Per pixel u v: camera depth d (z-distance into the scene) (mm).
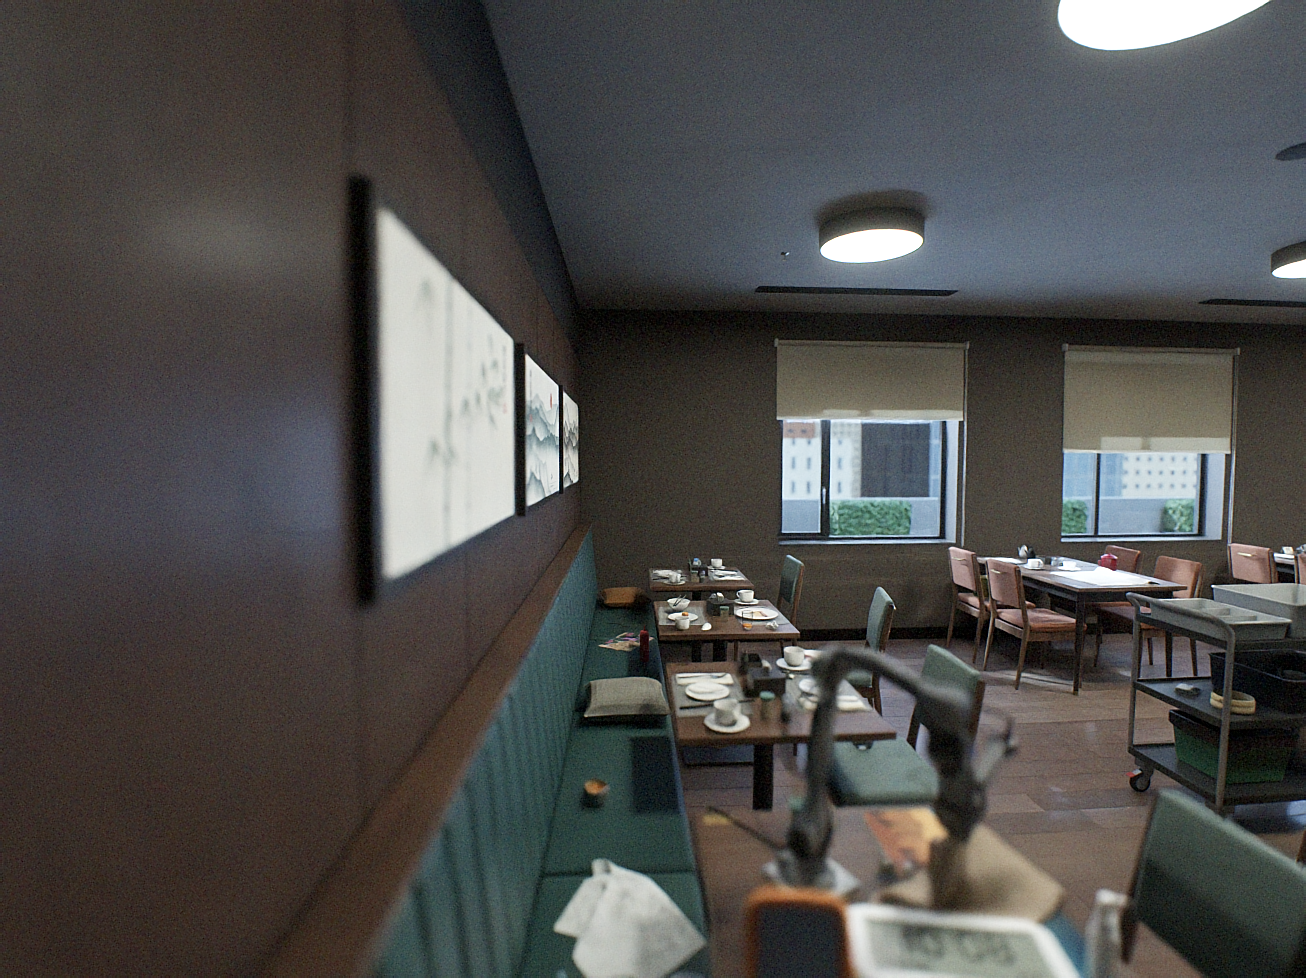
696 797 2881
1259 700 2614
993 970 975
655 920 1499
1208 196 2772
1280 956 1047
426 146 1173
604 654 3559
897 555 5340
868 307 5020
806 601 5318
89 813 425
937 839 1252
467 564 1488
